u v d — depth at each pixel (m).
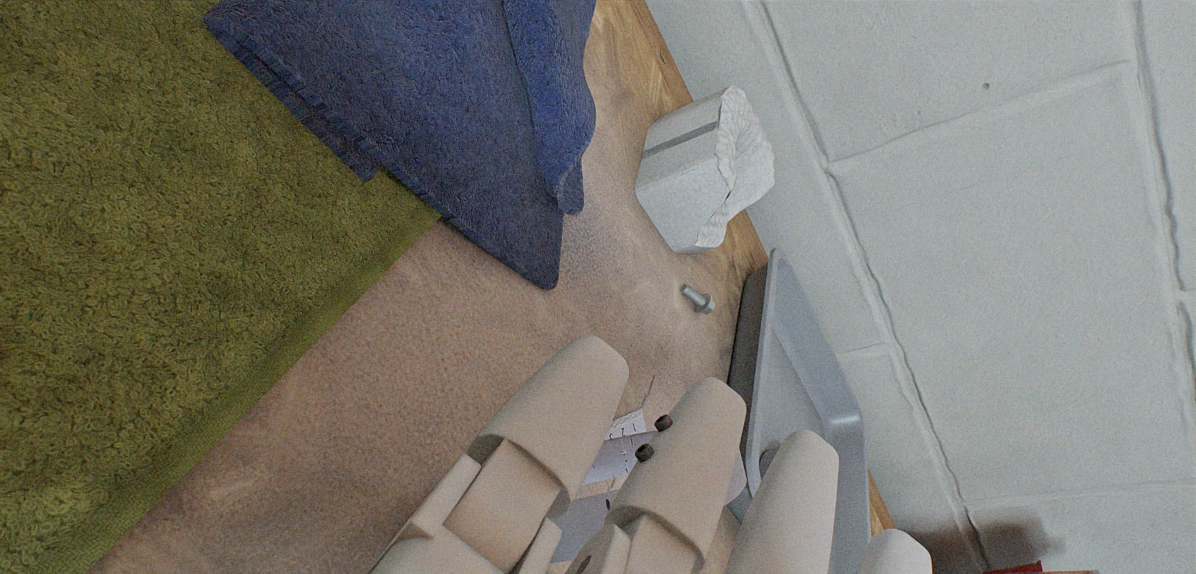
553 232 0.271
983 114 0.460
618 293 0.312
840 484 0.507
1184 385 0.538
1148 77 0.421
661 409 0.319
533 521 0.071
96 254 0.130
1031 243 0.502
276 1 0.170
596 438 0.083
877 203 0.518
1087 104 0.438
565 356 0.088
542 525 0.071
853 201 0.522
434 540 0.061
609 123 0.352
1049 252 0.502
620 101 0.371
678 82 0.464
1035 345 0.551
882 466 0.679
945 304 0.552
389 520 0.175
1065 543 0.672
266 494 0.149
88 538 0.117
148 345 0.133
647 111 0.401
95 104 0.136
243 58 0.166
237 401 0.145
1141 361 0.534
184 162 0.149
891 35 0.447
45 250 0.123
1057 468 0.619
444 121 0.218
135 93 0.144
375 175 0.197
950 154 0.481
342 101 0.183
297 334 0.162
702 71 0.495
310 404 0.164
